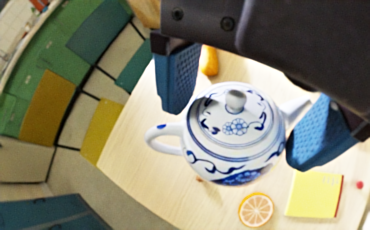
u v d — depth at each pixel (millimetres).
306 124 73
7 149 759
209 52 322
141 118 354
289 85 294
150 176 305
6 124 740
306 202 206
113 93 1372
